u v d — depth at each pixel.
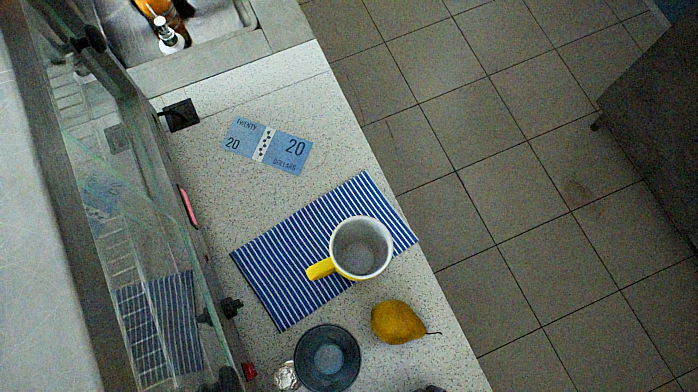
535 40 1.955
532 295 1.645
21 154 0.309
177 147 0.822
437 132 1.827
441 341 0.730
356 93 1.875
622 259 1.686
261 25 0.898
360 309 0.743
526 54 1.935
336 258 0.733
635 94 1.502
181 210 0.681
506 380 1.562
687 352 1.596
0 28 0.340
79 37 0.602
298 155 0.818
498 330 1.609
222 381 0.448
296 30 0.896
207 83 0.860
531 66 1.918
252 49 0.882
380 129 1.829
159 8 0.929
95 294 0.307
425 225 1.716
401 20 1.979
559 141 1.820
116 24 1.072
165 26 0.861
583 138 1.825
